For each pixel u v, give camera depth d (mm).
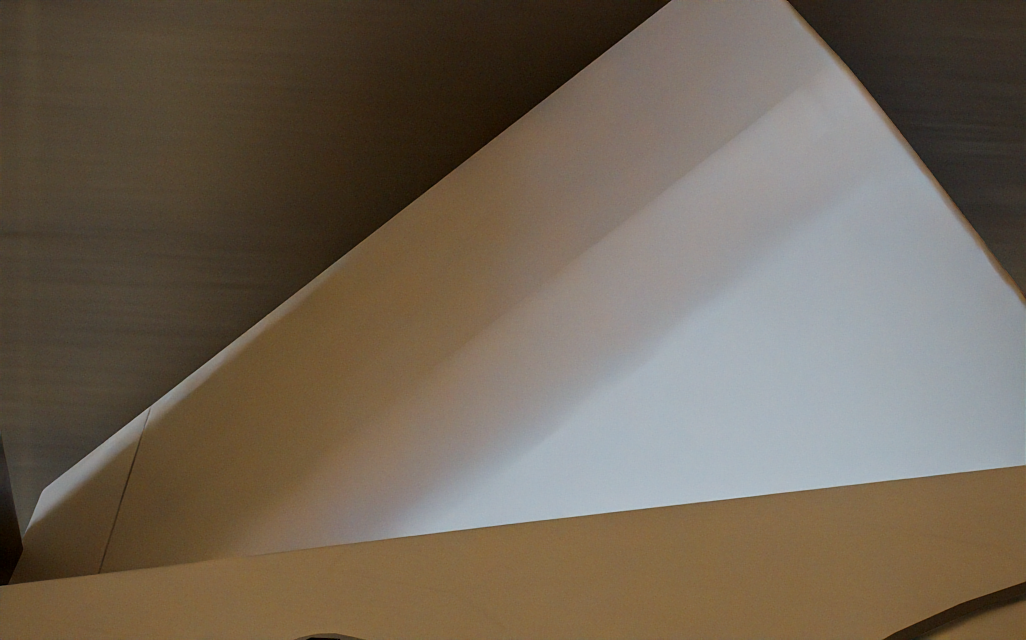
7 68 161
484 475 120
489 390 120
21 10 160
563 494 120
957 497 74
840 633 63
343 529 121
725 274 118
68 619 72
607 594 68
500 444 120
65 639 70
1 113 162
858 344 119
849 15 162
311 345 145
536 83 163
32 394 166
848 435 120
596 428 119
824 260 118
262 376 147
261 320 161
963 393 120
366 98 163
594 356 119
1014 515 71
